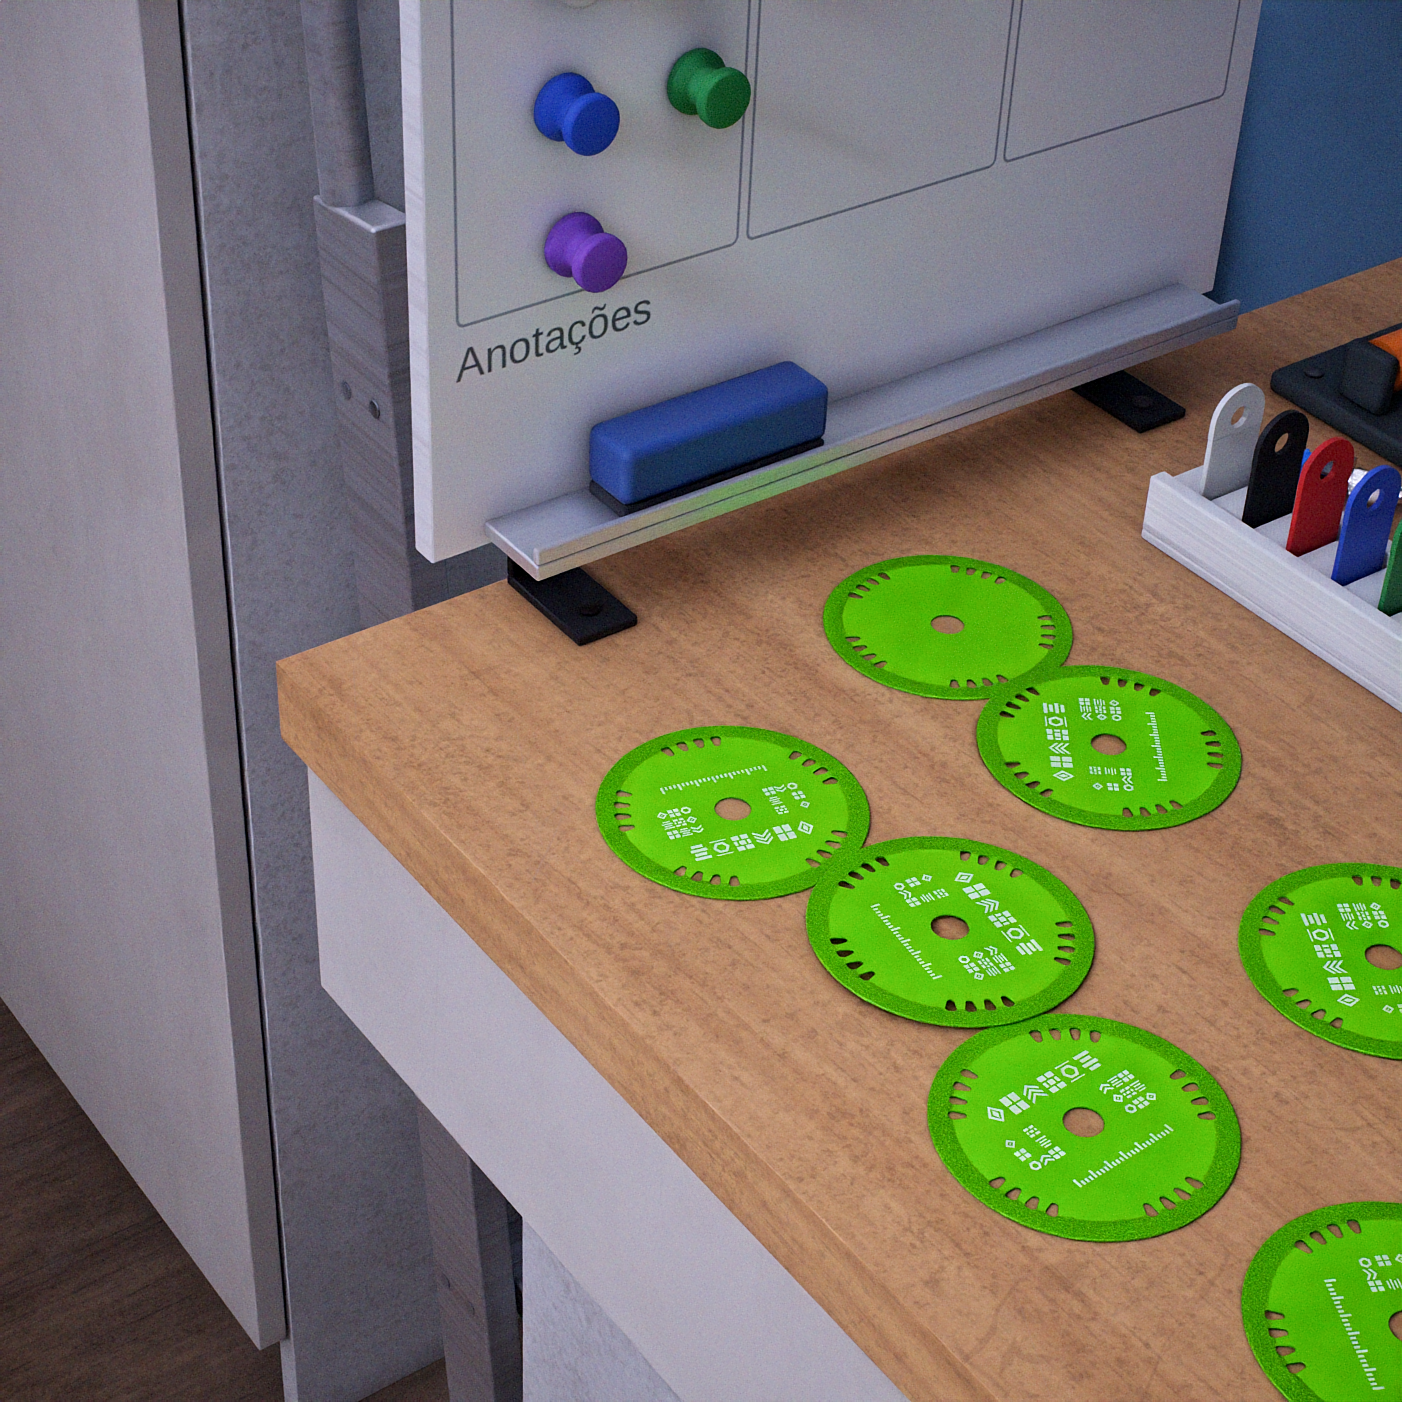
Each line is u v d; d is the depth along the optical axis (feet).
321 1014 4.631
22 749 4.989
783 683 2.904
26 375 4.273
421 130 2.585
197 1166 4.951
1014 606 3.032
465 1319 4.532
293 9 3.577
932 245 3.093
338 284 3.611
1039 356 3.230
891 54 2.900
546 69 2.635
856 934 2.571
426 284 2.684
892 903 2.611
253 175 3.674
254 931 4.458
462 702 2.855
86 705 4.583
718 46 2.750
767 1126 2.376
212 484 3.912
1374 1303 2.235
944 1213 2.302
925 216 3.062
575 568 3.042
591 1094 2.653
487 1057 2.840
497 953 2.670
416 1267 5.163
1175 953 2.579
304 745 2.912
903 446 3.081
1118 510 3.206
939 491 3.225
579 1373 3.525
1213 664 2.962
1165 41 3.151
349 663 2.903
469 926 2.705
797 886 2.631
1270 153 4.398
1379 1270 2.264
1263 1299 2.234
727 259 2.912
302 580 4.100
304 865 4.419
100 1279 5.497
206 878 4.364
